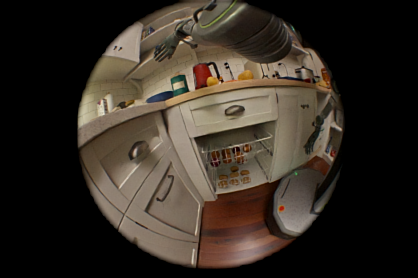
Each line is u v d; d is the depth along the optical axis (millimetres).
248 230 352
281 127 438
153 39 419
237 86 369
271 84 348
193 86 768
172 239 155
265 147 634
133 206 122
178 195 379
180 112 436
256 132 776
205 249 243
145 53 583
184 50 539
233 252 185
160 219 192
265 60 77
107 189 69
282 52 51
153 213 182
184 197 424
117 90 457
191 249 184
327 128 394
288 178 441
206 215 578
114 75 328
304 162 547
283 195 349
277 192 395
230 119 439
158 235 121
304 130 431
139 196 164
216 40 56
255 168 835
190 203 458
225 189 695
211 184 654
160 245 87
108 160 109
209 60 666
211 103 414
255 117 428
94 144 68
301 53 333
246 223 420
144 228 100
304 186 298
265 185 705
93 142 66
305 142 475
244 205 592
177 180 422
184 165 559
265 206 500
